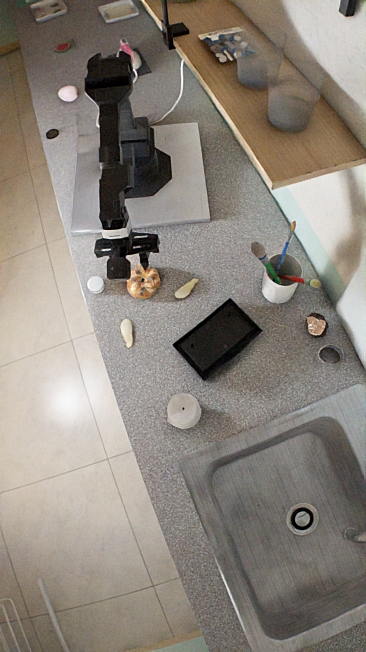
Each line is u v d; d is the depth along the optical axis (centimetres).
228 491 107.5
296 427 96.1
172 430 97.8
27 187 242.1
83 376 197.3
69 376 197.6
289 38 75.3
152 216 117.6
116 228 89.5
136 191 120.1
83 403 192.5
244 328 103.2
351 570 96.9
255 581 98.1
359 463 91.7
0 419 191.7
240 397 99.6
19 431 189.1
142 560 165.6
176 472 94.2
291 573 98.2
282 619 89.4
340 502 104.1
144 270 110.2
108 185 84.4
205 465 94.2
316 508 104.1
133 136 107.6
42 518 174.0
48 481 180.1
